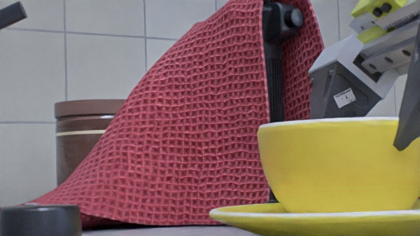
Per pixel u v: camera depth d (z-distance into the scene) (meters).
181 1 1.003
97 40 0.939
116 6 0.955
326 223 0.380
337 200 0.415
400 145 0.406
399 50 0.475
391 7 0.466
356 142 0.406
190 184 0.642
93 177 0.638
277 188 0.437
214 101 0.647
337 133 0.407
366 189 0.411
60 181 0.786
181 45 0.679
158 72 0.678
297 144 0.416
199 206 0.638
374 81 0.519
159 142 0.652
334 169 0.409
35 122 0.893
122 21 0.958
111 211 0.621
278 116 0.643
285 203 0.439
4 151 0.873
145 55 0.972
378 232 0.392
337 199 0.415
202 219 0.635
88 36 0.934
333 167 0.409
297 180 0.421
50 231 0.328
